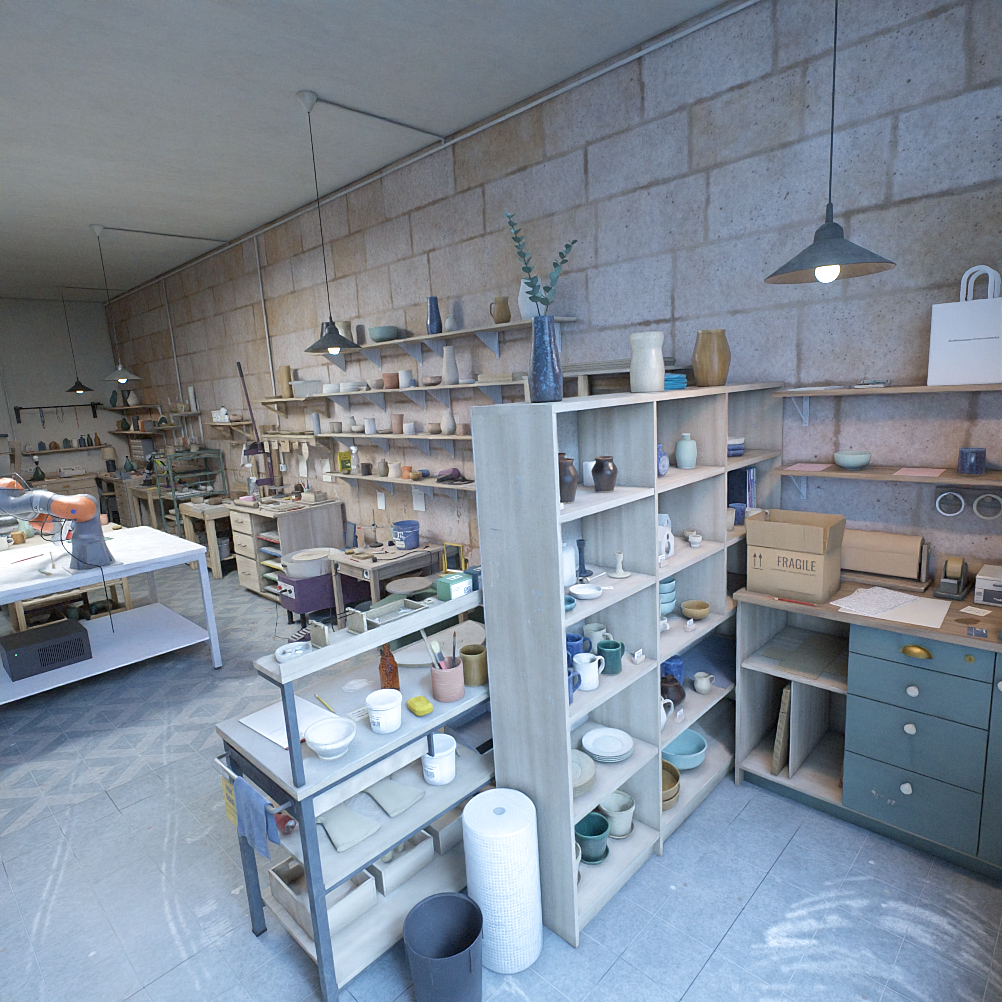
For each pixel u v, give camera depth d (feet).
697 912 7.204
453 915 6.596
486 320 13.750
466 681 7.332
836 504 9.434
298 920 6.841
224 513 21.869
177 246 21.639
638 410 7.147
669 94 10.092
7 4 8.339
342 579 16.888
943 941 6.658
